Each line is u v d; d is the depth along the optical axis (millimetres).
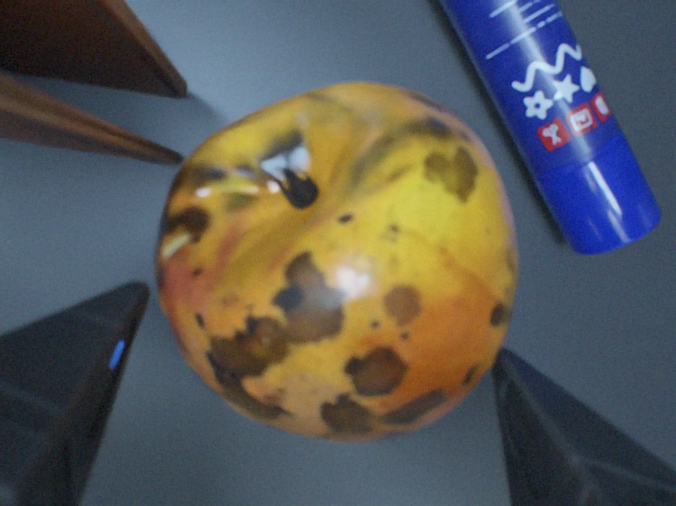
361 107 100
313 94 111
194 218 104
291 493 187
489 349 93
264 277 81
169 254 103
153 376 177
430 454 192
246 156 108
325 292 77
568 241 175
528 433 103
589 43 181
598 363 195
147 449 180
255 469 185
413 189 81
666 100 187
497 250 89
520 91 156
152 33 165
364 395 84
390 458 190
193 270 98
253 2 167
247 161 108
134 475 180
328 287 77
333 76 173
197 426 181
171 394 179
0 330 170
